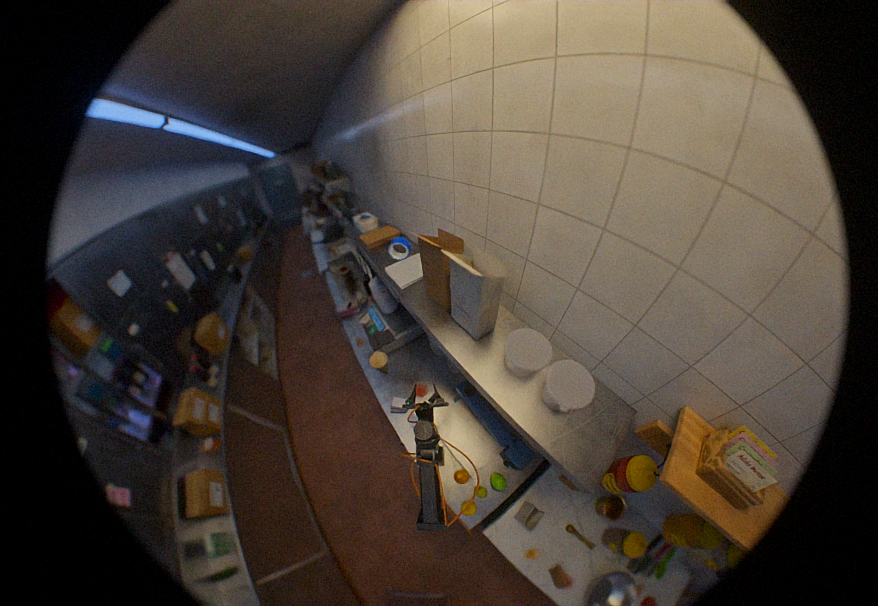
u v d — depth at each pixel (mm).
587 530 381
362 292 1546
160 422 424
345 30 389
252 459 743
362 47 540
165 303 672
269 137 1887
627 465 296
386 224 1236
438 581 569
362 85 708
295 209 5378
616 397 381
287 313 2585
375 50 497
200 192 1317
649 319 278
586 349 435
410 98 521
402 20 329
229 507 348
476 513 515
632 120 174
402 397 921
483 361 505
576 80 197
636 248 262
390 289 768
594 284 360
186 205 1053
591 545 320
